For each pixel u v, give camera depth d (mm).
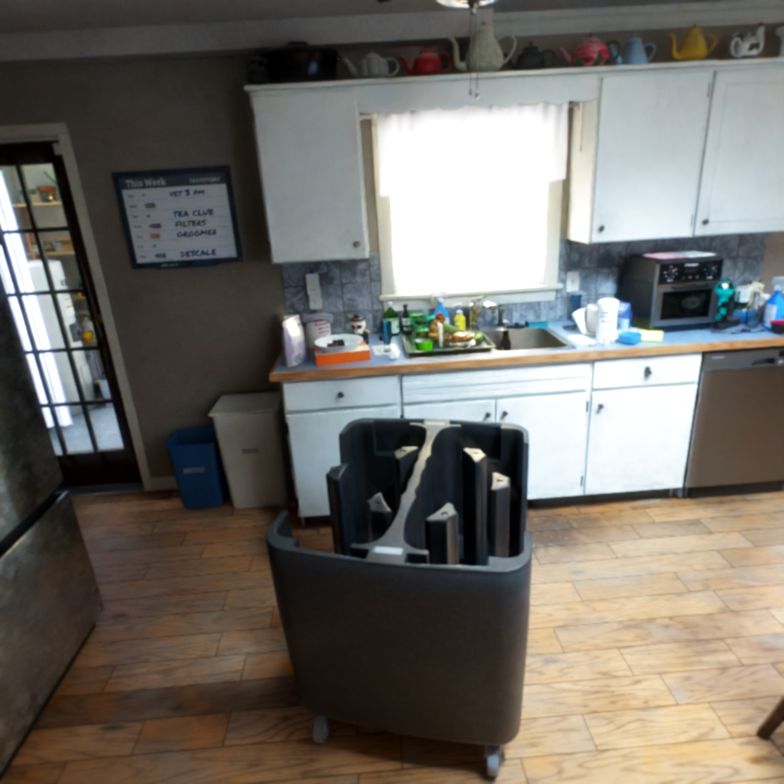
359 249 2648
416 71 2427
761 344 2579
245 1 2230
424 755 1688
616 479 2822
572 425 2701
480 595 1328
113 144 2722
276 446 2985
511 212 2955
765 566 2409
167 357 3112
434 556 1569
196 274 2962
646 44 2520
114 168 2760
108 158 2743
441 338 2667
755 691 1831
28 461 1841
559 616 2201
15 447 1780
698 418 2724
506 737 1545
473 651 1399
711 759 1626
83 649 2181
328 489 1841
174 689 1974
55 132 2675
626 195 2628
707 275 2654
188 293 2994
